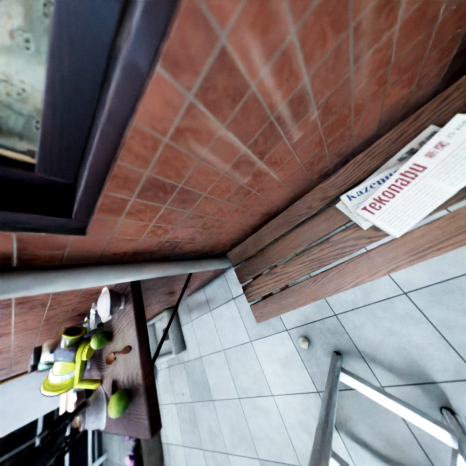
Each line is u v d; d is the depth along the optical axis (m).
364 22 0.238
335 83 0.302
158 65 0.189
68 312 0.696
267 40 0.210
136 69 0.194
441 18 0.280
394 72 0.335
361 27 0.242
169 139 0.265
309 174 0.546
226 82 0.231
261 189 0.502
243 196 0.494
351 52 0.266
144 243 0.489
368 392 0.610
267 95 0.269
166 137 0.260
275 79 0.254
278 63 0.237
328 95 0.317
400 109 0.449
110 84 0.207
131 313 0.515
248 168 0.399
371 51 0.279
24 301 0.488
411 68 0.345
